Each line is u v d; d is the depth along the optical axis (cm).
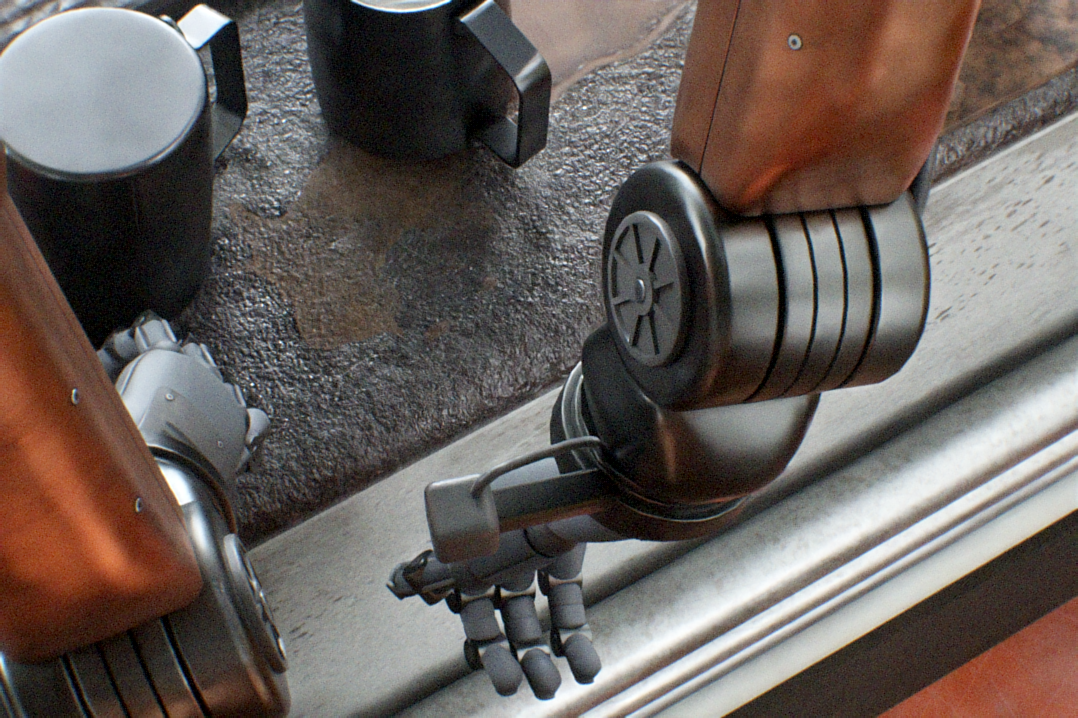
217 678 56.6
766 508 123.0
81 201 80.8
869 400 116.4
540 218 92.4
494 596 75.3
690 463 59.9
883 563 125.3
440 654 113.2
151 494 52.8
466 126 92.1
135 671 56.3
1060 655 161.2
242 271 91.4
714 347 54.4
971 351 119.1
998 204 101.7
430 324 90.2
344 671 107.3
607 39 96.4
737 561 115.7
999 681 160.4
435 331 90.0
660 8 97.1
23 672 56.1
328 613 99.2
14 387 46.1
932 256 102.7
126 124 81.2
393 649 108.4
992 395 120.2
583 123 94.4
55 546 49.9
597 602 120.6
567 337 90.2
